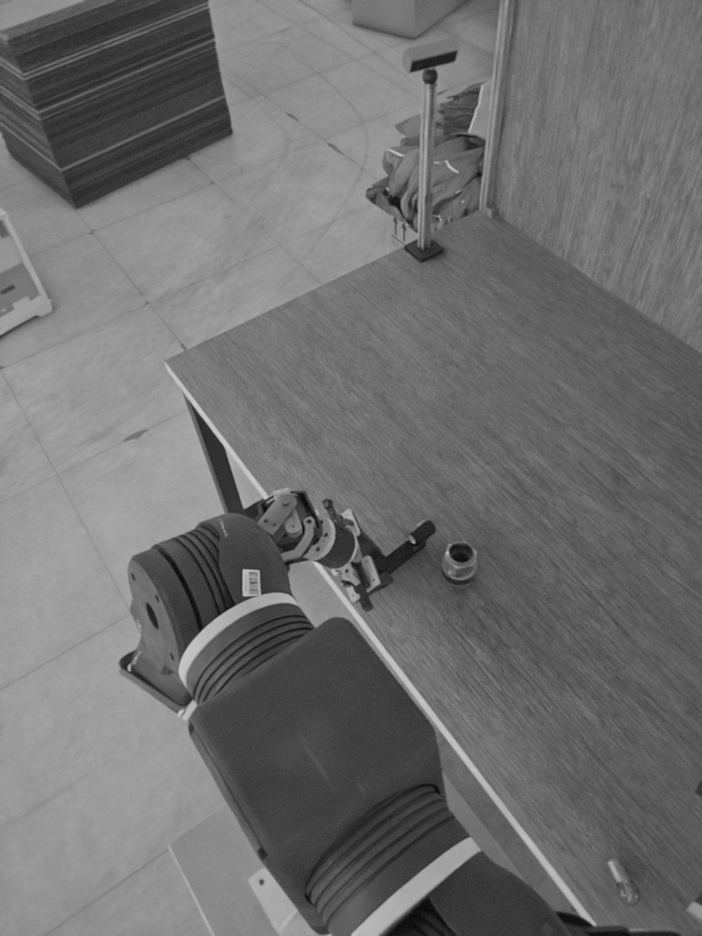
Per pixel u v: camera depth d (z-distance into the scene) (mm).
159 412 2266
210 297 2593
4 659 1790
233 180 3051
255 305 2552
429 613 987
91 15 2600
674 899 771
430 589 1009
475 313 1350
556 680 921
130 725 1673
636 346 1274
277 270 2665
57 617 1852
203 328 2494
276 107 3413
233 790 395
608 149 1210
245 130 3299
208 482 2088
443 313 1355
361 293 1403
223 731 413
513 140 1386
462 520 1075
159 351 2436
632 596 986
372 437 1182
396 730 407
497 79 1317
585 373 1242
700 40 993
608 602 982
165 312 2557
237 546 519
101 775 1609
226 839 1081
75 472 2138
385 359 1290
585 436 1158
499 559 1032
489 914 376
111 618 1842
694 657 929
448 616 983
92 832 1538
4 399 2339
